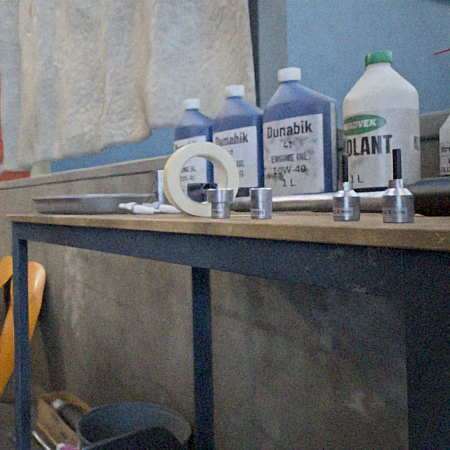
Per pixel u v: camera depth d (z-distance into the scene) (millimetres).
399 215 312
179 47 1190
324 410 878
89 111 1785
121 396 1502
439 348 263
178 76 1178
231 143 889
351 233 296
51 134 2023
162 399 1313
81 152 1825
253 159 852
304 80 4196
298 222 350
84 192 1707
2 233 2542
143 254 513
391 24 4789
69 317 1828
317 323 889
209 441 1072
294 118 768
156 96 1203
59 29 1965
